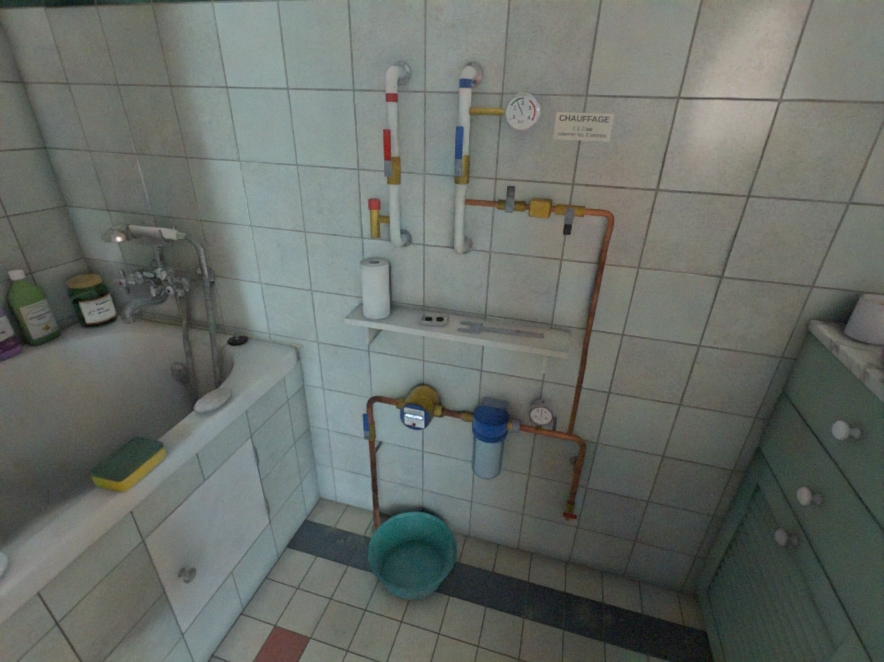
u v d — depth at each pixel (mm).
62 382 1187
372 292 966
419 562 1255
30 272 1158
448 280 994
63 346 1177
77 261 1266
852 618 618
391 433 1245
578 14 724
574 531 1214
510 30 759
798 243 777
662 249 843
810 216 755
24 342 1162
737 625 936
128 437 1329
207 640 1010
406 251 991
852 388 688
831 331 772
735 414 944
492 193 885
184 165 1055
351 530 1349
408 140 886
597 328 946
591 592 1196
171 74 964
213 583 1000
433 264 987
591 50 740
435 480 1277
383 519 1388
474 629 1102
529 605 1159
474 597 1174
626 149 788
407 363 1124
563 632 1103
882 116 675
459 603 1159
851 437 674
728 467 1002
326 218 1011
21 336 1160
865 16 634
